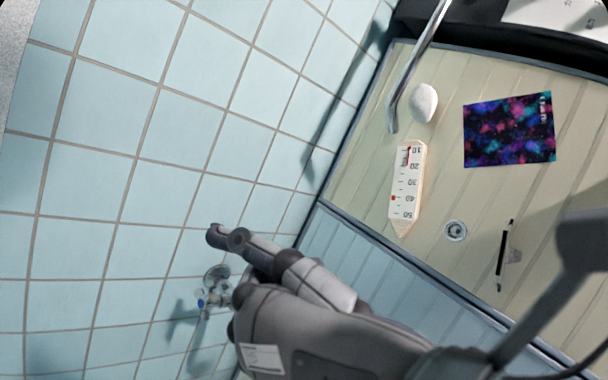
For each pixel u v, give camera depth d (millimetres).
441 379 101
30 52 271
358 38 538
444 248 462
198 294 498
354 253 570
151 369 578
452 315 439
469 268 434
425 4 509
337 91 564
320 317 138
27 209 331
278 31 438
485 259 421
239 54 418
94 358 481
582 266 83
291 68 481
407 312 487
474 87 461
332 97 563
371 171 570
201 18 366
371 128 583
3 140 287
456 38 532
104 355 492
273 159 540
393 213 507
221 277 561
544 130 387
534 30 385
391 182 539
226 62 412
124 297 471
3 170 298
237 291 161
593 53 353
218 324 645
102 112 343
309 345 133
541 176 384
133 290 476
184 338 599
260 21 415
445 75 496
